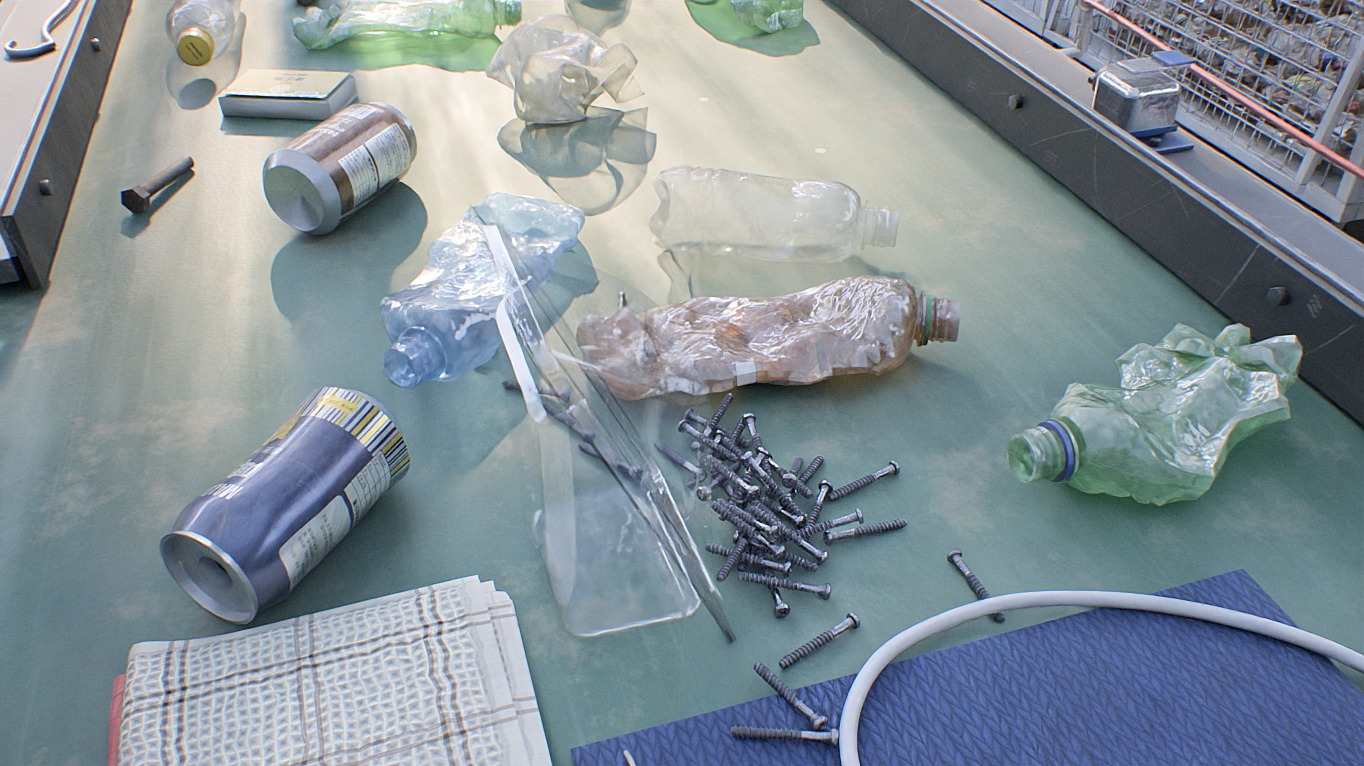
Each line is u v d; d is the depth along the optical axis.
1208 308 0.716
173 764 0.438
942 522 0.564
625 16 1.175
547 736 0.466
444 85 1.032
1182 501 0.573
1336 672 0.480
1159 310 0.715
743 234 0.801
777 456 0.606
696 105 0.986
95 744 0.465
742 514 0.546
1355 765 0.443
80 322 0.723
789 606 0.513
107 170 0.902
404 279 0.759
